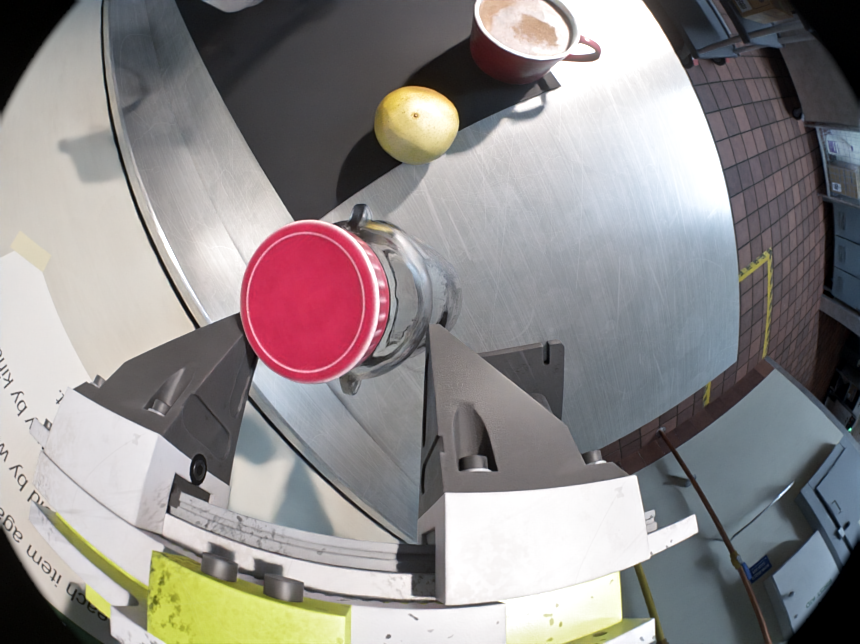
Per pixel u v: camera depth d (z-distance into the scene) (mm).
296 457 304
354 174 270
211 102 230
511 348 340
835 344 1310
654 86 211
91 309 133
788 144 733
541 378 347
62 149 89
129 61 131
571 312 324
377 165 267
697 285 303
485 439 63
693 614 536
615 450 1642
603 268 303
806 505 419
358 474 333
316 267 74
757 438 1041
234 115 237
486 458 56
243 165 265
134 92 153
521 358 336
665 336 333
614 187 267
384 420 390
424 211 288
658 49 187
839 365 1452
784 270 1095
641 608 770
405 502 389
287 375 77
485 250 301
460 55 219
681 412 1535
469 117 246
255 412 281
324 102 239
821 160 646
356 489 315
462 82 231
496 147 261
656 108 223
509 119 248
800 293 1140
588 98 231
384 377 363
